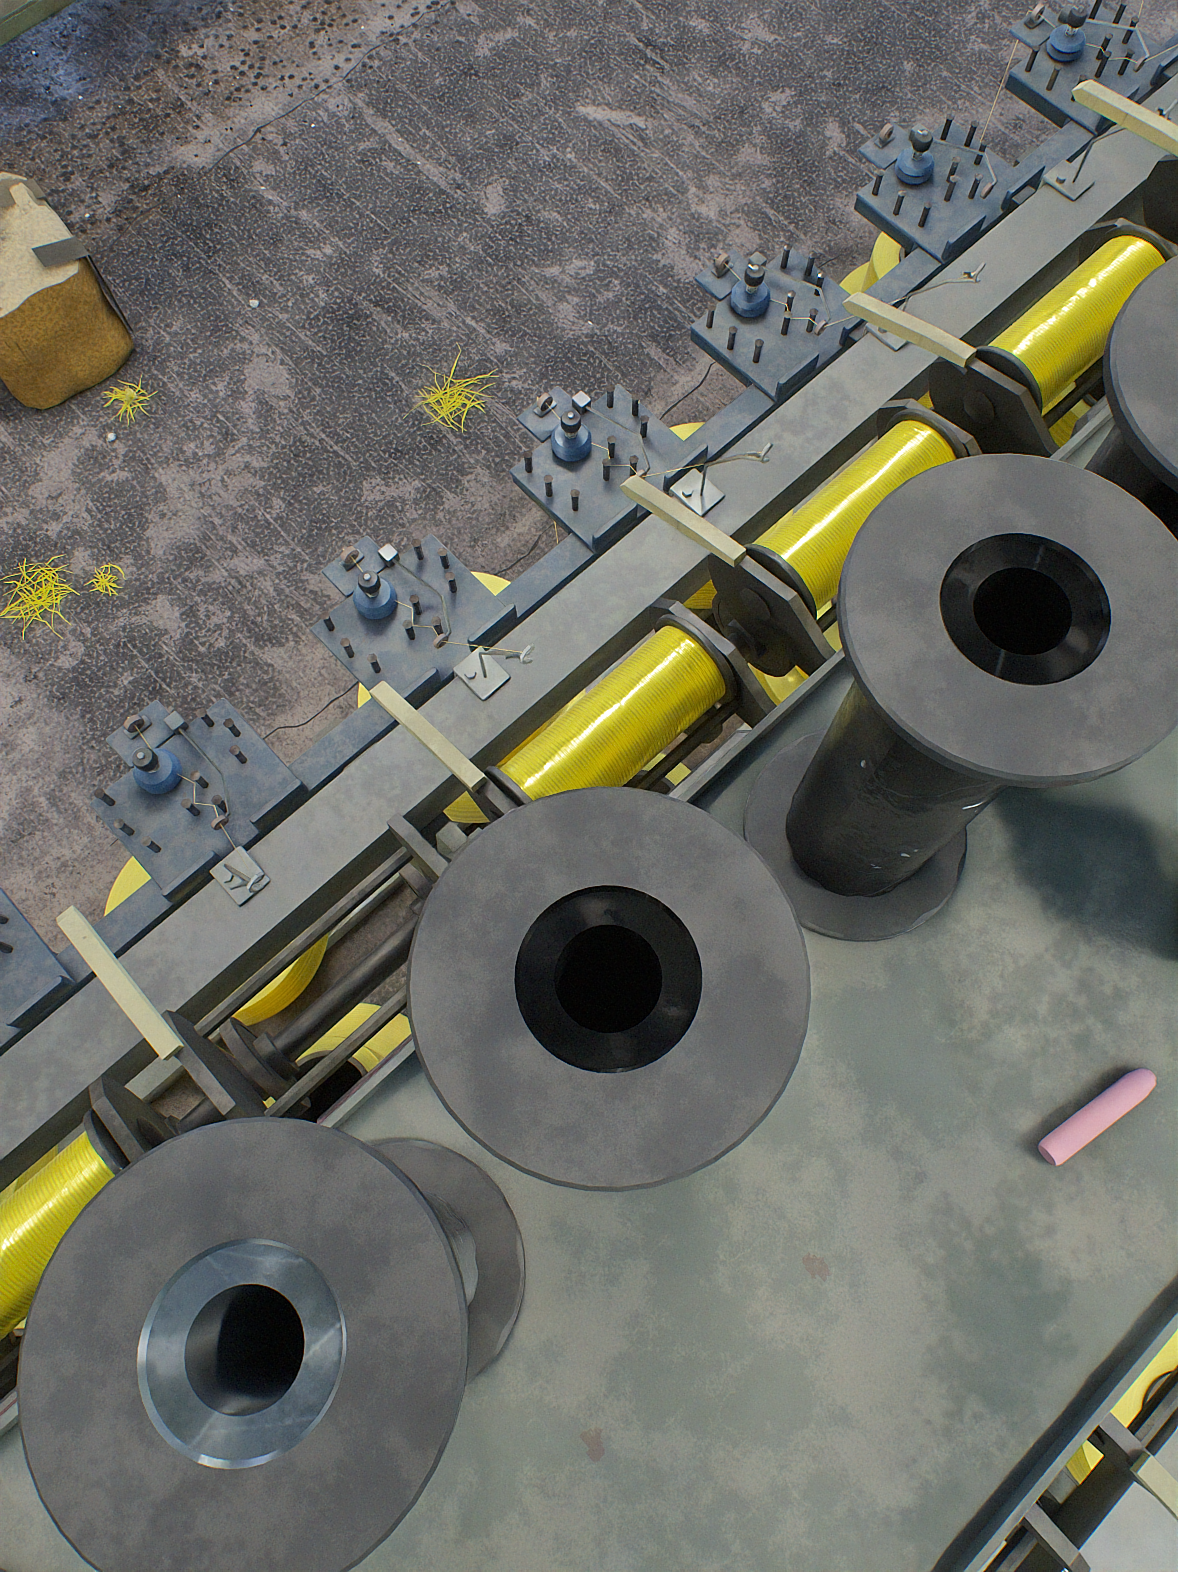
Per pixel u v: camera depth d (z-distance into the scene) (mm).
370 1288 212
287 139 2405
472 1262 366
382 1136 393
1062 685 249
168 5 2525
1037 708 248
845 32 2493
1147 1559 771
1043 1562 790
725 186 2362
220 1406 210
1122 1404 1481
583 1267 380
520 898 235
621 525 1127
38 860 1916
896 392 1065
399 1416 205
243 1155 219
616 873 236
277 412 2193
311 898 919
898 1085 398
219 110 2430
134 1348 209
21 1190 722
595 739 800
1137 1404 1480
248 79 2457
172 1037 710
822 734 432
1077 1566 661
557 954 233
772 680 1804
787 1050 225
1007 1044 402
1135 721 247
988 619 284
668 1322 374
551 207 2346
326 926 794
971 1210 385
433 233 2327
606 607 996
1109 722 247
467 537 2106
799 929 233
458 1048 225
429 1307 211
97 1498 201
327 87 2449
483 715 965
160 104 2436
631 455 1167
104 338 2138
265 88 2449
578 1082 223
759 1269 379
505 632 1118
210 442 2172
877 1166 389
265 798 1053
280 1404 207
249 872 919
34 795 1952
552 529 2111
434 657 1097
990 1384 368
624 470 1162
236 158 2389
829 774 347
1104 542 260
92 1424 205
